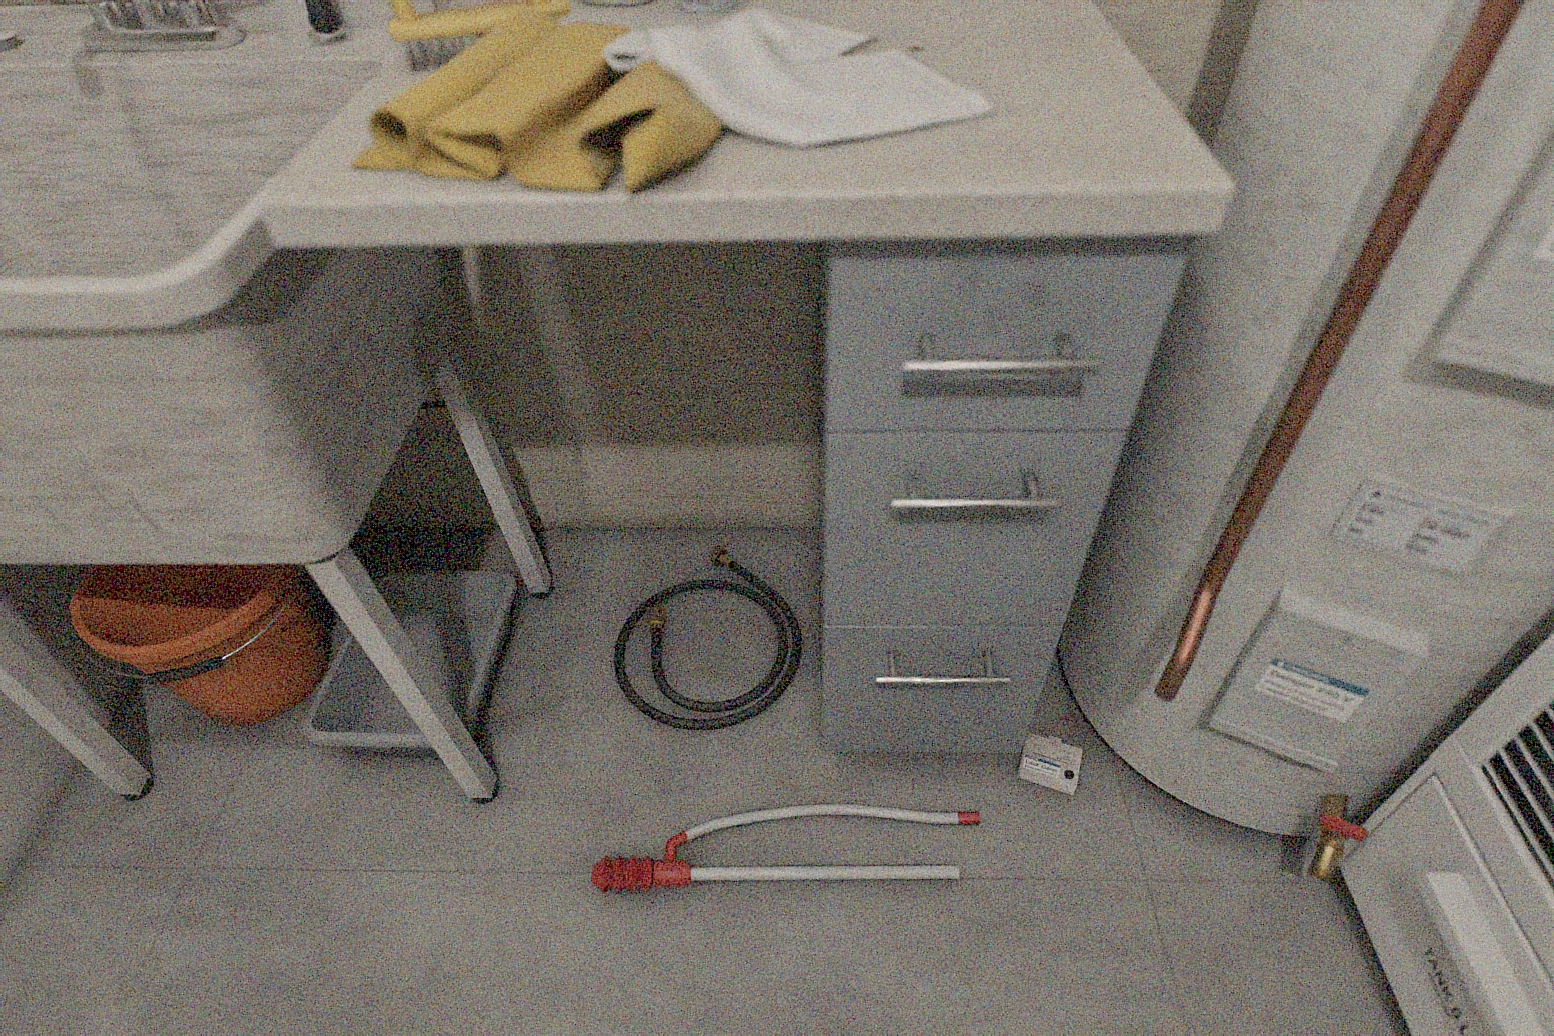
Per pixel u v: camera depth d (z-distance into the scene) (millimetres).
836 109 672
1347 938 1088
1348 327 670
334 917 1142
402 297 973
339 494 852
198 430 723
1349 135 661
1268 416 813
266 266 712
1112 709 1209
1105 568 1150
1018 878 1154
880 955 1090
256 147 1008
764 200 598
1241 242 789
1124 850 1175
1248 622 943
